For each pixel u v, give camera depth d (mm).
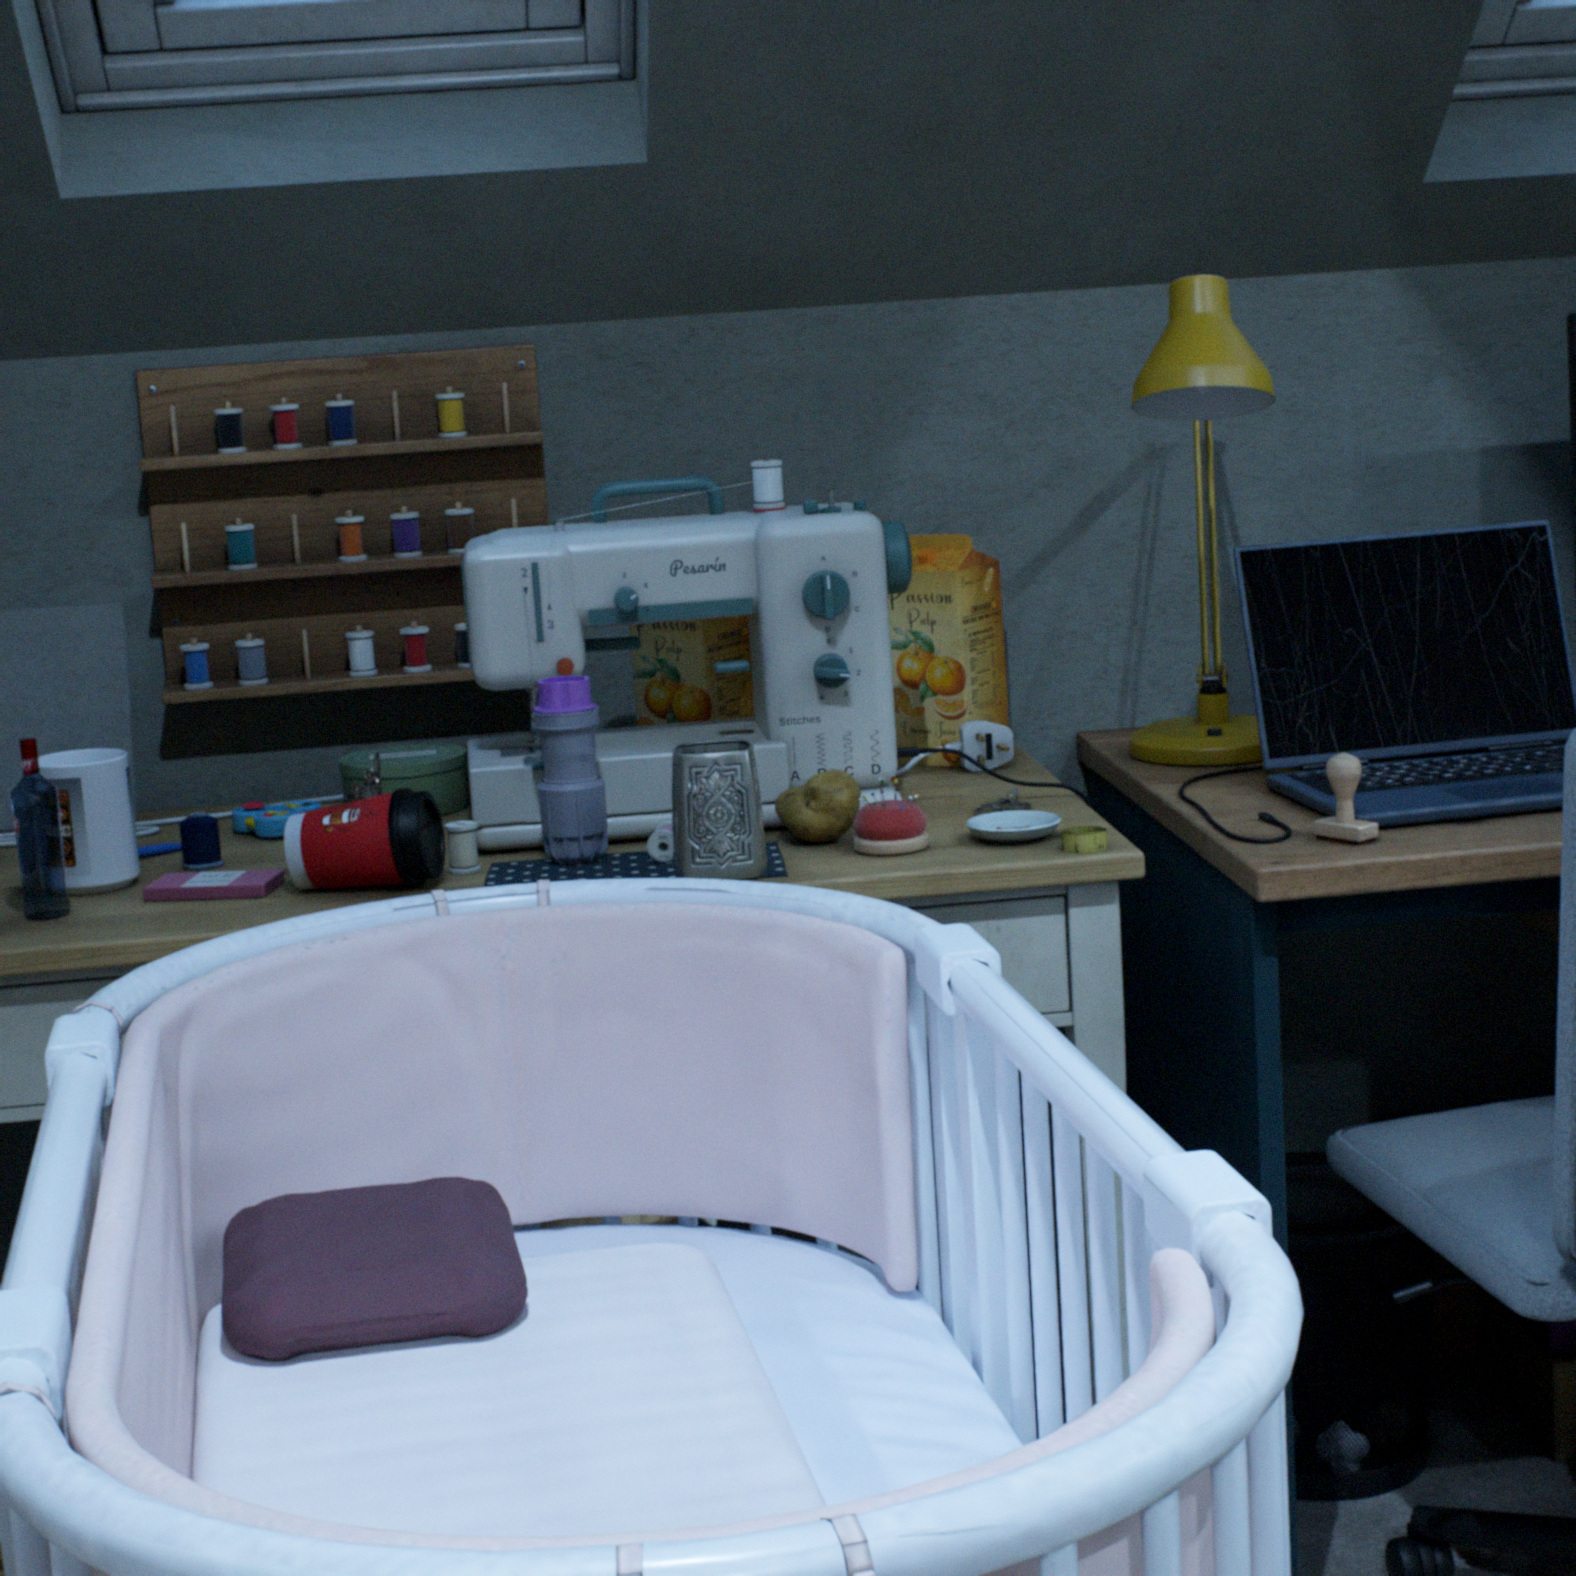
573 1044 2279
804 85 2761
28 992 2478
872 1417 1898
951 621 2957
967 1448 1847
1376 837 2538
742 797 2517
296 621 3027
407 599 3036
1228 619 3149
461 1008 2266
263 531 3008
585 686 2609
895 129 2828
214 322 2952
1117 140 2879
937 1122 2091
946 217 2947
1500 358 3132
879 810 2589
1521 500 3162
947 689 2974
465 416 3010
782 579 2690
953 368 3070
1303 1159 3138
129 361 2977
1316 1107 3257
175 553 3002
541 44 2839
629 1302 1976
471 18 2815
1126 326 3083
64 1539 1208
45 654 2988
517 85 2864
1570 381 2959
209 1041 2097
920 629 2979
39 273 2859
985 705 3002
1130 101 2833
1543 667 2826
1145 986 2933
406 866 2552
